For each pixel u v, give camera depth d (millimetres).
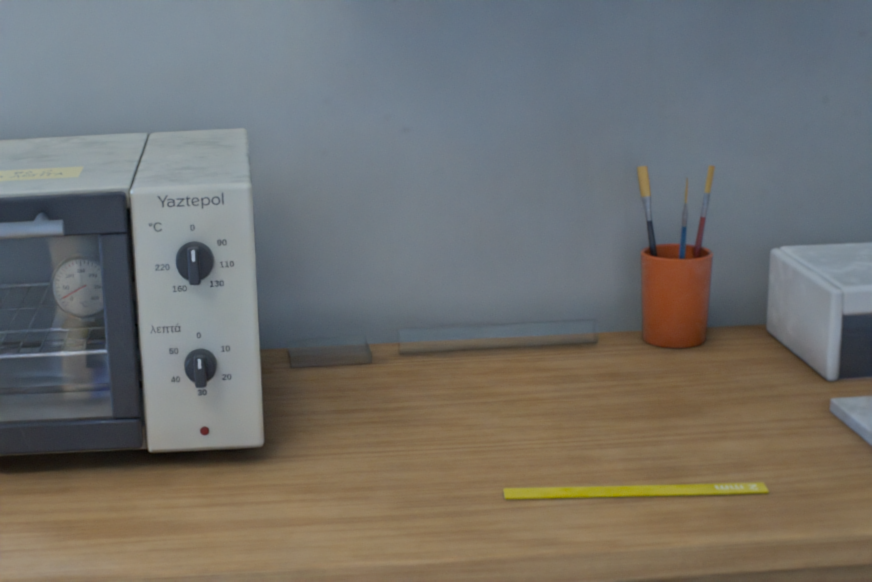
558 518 1078
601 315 1548
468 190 1507
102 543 1071
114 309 1163
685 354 1438
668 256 1493
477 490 1136
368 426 1283
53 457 1243
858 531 1029
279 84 1471
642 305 1474
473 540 1048
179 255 1141
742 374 1372
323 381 1407
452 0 1453
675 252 1491
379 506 1115
